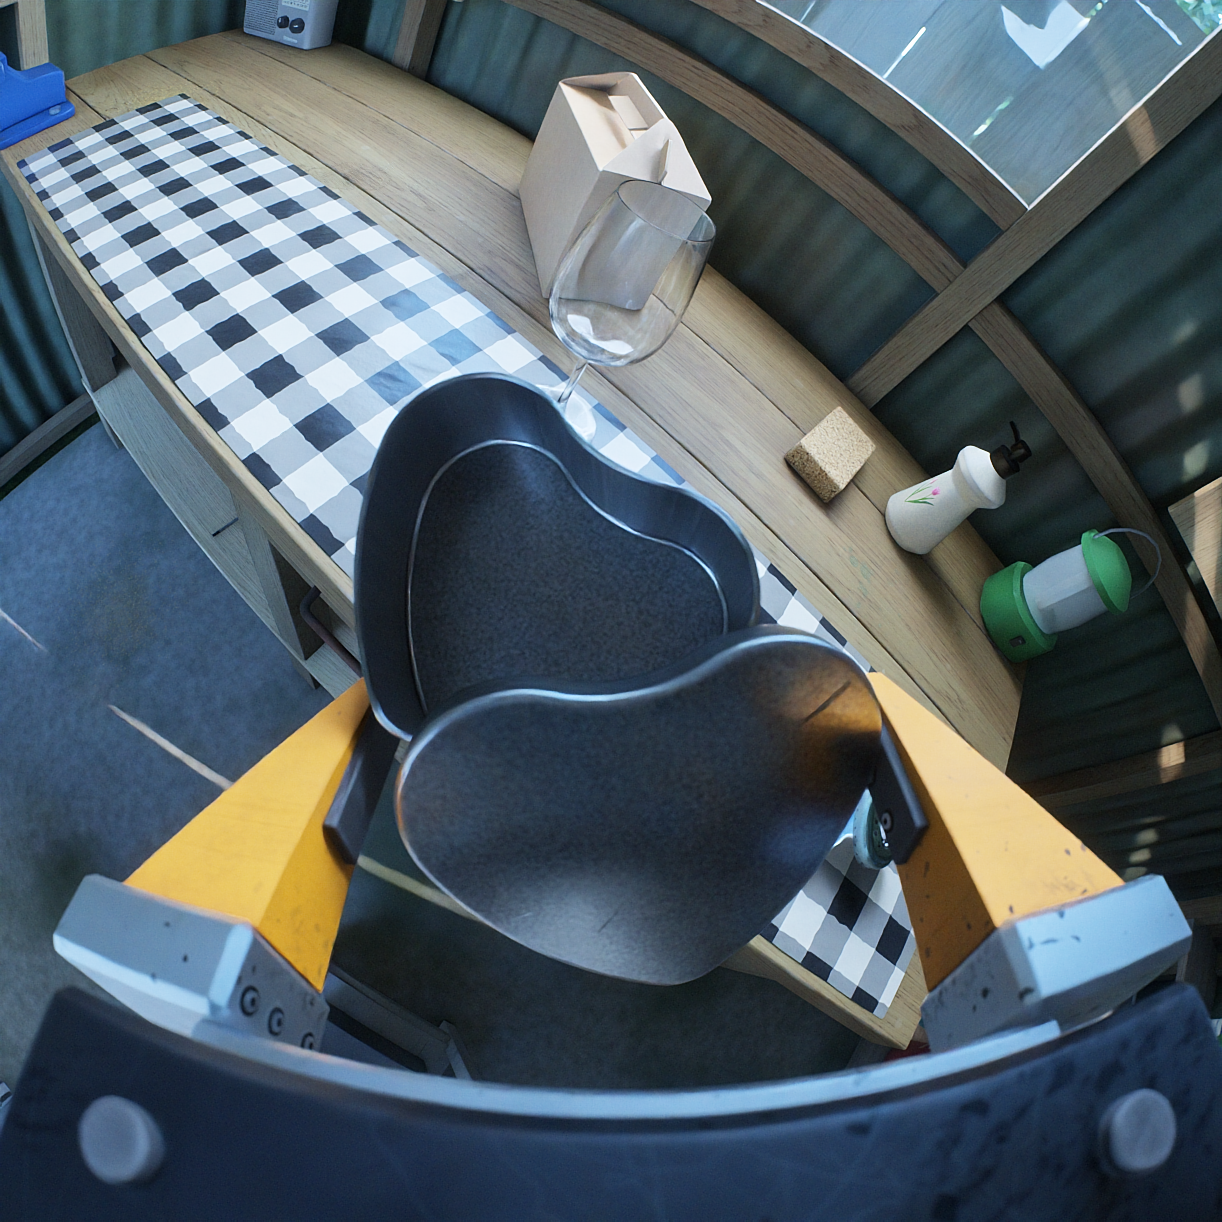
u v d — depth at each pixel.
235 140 0.448
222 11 0.535
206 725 0.981
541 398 0.092
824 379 0.647
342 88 0.556
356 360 0.406
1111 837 0.891
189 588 1.055
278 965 0.051
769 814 0.079
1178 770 0.646
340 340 0.407
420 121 0.575
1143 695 0.689
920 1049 1.077
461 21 0.575
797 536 0.518
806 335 0.715
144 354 0.335
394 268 0.456
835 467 0.536
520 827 0.074
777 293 0.695
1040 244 0.412
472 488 0.111
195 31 0.536
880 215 0.502
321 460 0.367
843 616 0.505
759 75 0.482
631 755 0.074
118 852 0.811
